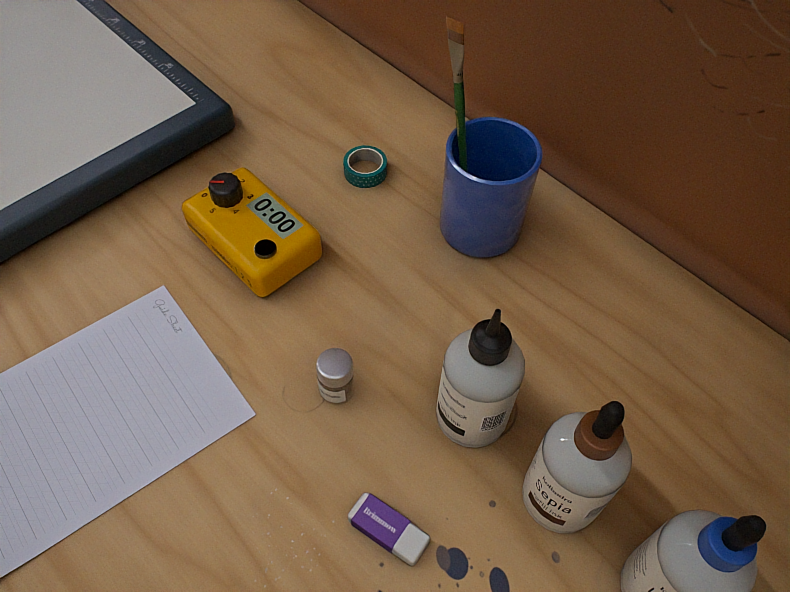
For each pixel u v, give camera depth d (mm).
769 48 452
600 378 552
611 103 573
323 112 717
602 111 585
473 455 515
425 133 702
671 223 599
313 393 540
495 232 584
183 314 578
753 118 488
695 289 601
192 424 524
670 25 494
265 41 779
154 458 509
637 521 490
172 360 554
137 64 700
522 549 478
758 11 444
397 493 498
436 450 516
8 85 680
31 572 465
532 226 637
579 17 547
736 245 562
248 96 728
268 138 694
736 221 549
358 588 462
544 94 622
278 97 728
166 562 469
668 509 495
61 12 746
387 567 470
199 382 543
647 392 545
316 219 637
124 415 527
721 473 510
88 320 574
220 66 754
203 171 668
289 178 665
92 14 745
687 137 537
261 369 551
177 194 652
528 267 611
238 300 587
